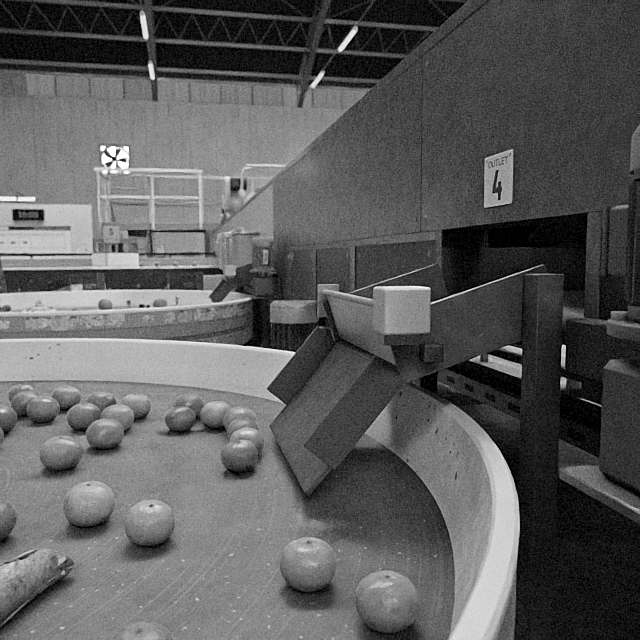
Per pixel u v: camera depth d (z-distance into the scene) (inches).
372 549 30.65
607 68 32.11
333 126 89.05
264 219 165.90
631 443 22.56
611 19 31.71
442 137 52.44
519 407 47.88
